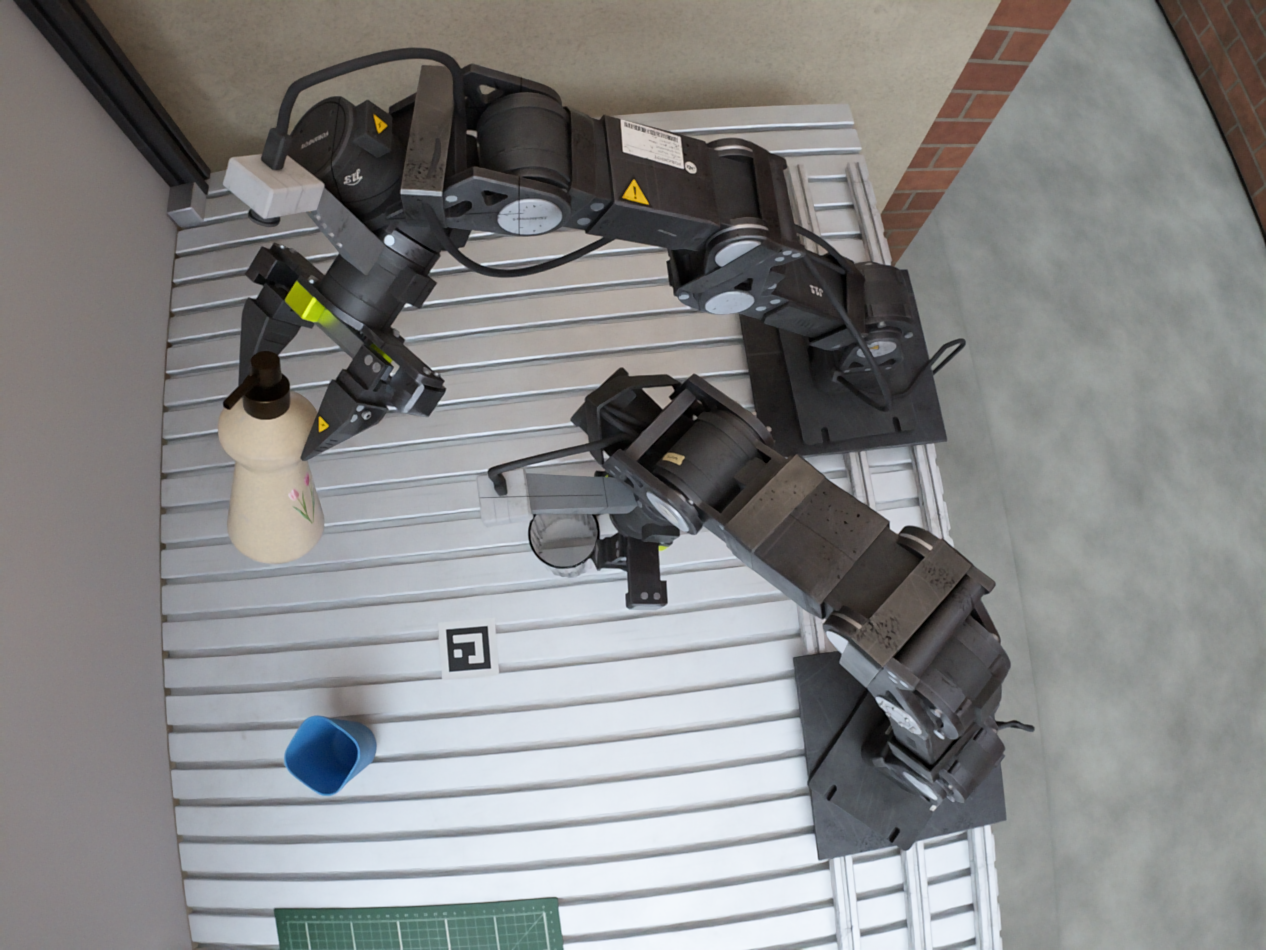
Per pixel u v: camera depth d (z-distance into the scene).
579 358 0.889
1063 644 1.680
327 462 0.846
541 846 0.757
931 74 1.080
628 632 0.808
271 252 0.509
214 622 0.803
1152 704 1.645
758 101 1.129
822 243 0.619
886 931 0.737
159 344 0.859
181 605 0.807
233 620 0.804
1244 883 1.534
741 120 0.954
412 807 0.764
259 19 0.838
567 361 0.877
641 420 0.572
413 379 0.478
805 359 0.842
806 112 0.960
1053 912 1.520
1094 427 1.803
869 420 0.827
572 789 0.771
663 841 0.759
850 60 1.046
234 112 0.992
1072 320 1.870
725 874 0.752
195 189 0.892
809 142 0.948
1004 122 2.011
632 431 0.560
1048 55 2.082
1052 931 1.509
